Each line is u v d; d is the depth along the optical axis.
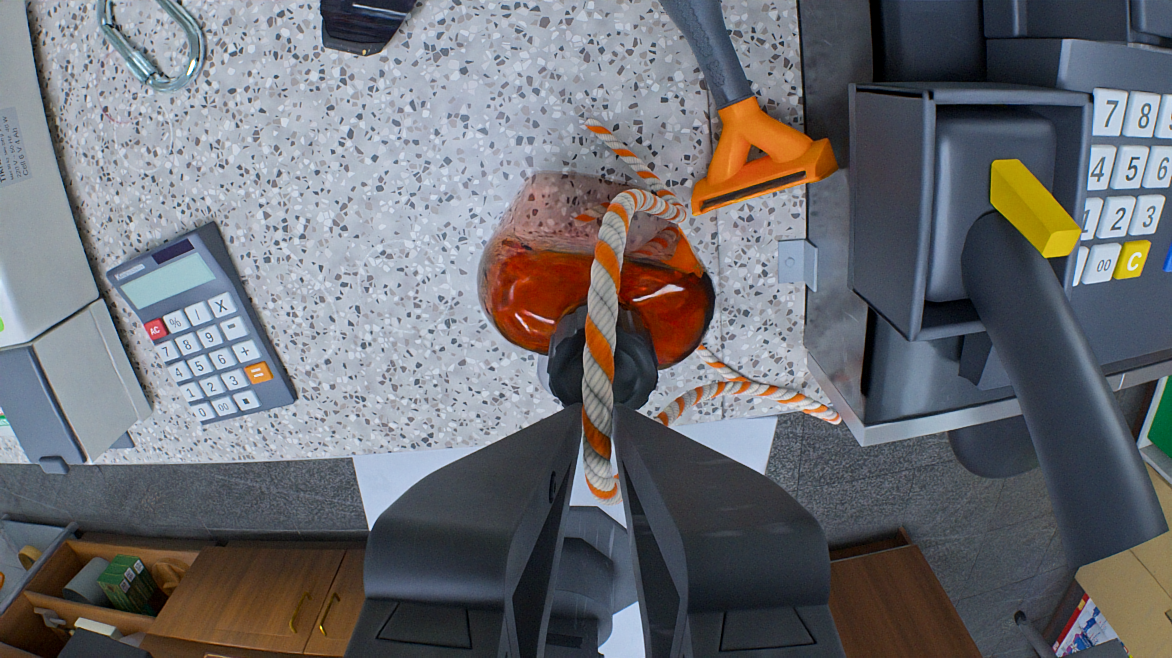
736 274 0.369
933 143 0.158
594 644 0.505
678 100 0.325
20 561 1.797
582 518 0.569
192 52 0.298
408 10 0.282
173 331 0.372
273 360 0.390
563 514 0.118
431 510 0.076
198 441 0.437
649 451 0.103
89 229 0.357
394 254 0.366
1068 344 0.140
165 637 1.258
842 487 1.585
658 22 0.306
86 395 0.340
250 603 1.385
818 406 0.314
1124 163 0.175
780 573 0.065
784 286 0.372
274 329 0.390
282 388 0.396
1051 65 0.165
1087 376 0.133
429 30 0.309
